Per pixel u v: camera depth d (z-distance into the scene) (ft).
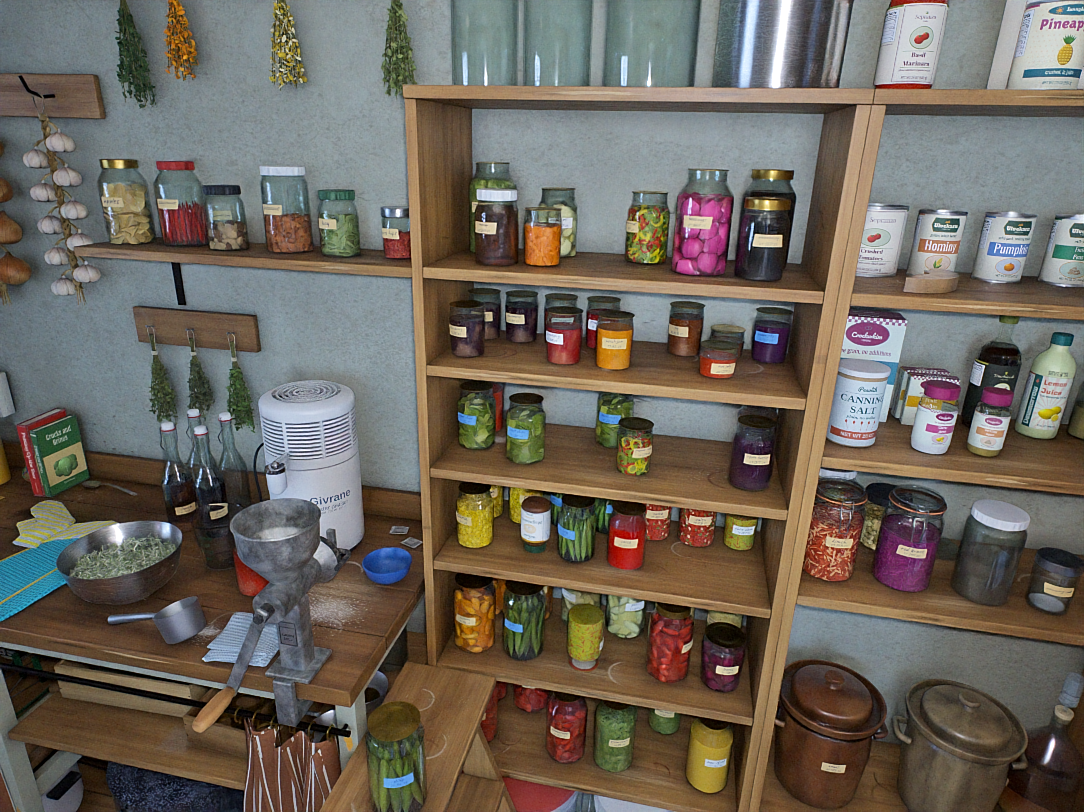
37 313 5.926
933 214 3.968
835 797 4.925
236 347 5.551
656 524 4.973
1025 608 4.168
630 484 4.332
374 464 5.724
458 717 4.453
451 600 5.233
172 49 4.782
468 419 4.670
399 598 4.752
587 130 4.508
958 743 4.615
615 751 5.159
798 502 4.023
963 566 4.578
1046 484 3.704
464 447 4.798
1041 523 4.744
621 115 4.435
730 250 4.571
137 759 4.819
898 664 5.330
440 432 4.617
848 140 3.401
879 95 3.246
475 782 4.927
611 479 4.390
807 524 4.057
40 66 5.160
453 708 4.522
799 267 4.349
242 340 5.517
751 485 4.261
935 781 4.733
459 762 4.130
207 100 4.978
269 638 4.257
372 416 5.573
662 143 4.439
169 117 5.082
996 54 3.642
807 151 4.282
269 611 3.703
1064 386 4.102
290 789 4.400
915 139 4.140
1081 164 4.010
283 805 4.373
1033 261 4.226
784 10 3.355
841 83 4.123
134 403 6.033
